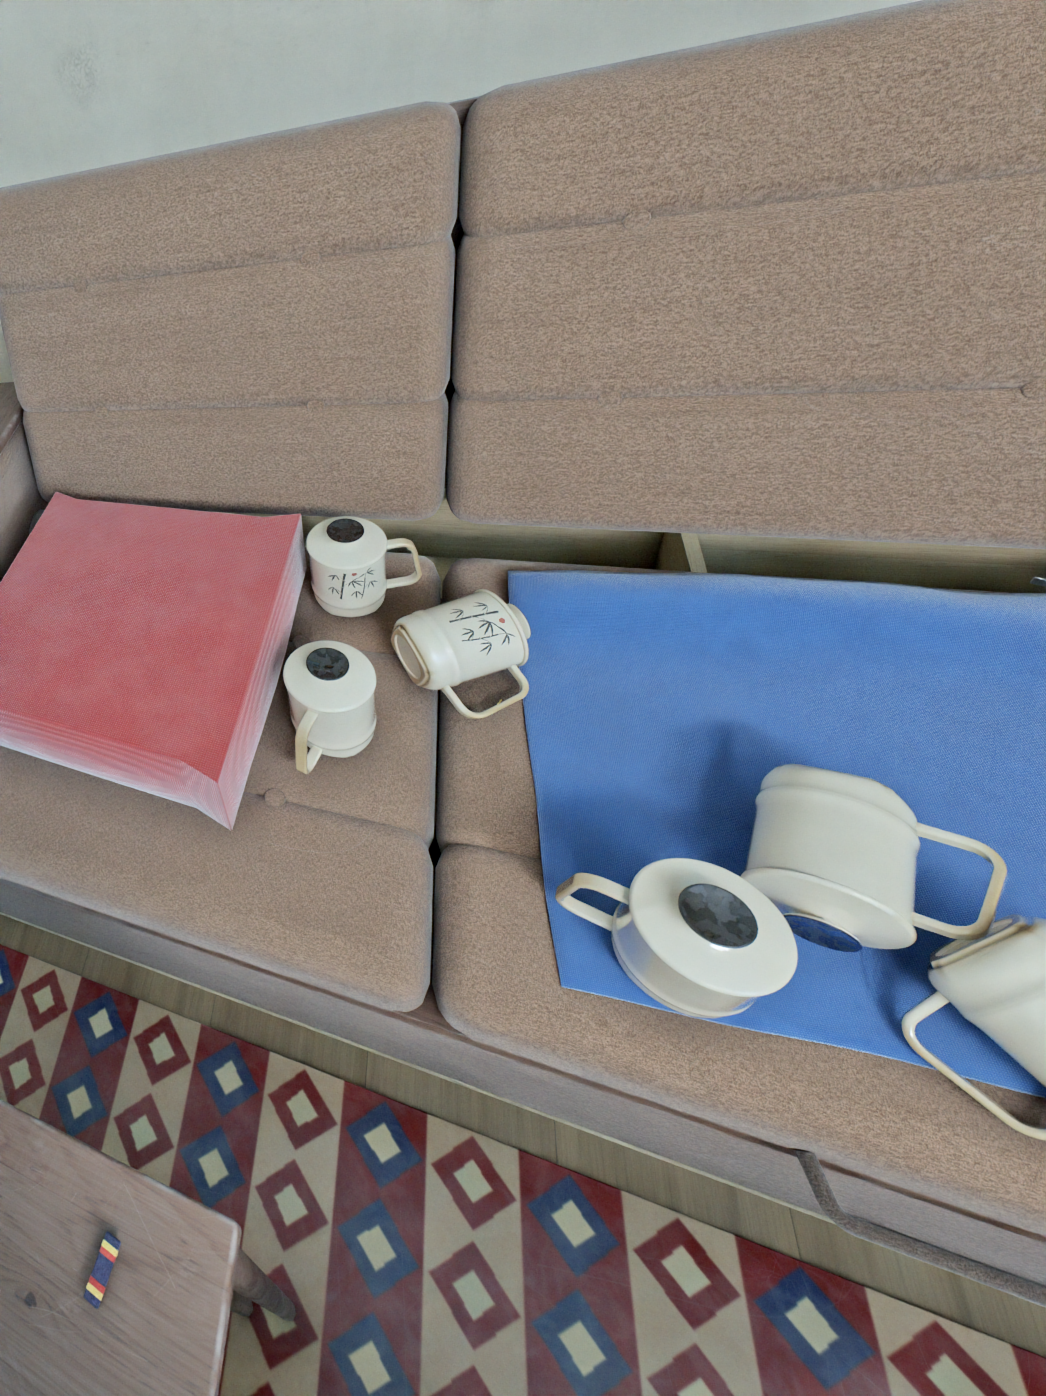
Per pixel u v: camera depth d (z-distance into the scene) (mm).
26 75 1397
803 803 596
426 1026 719
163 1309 459
